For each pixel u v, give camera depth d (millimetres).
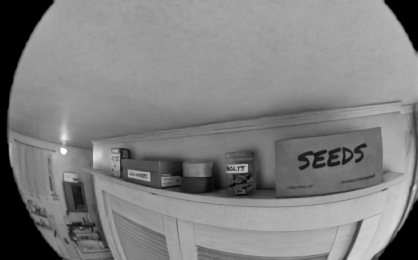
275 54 181
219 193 432
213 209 492
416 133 226
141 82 243
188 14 118
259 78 246
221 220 472
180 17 121
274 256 385
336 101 330
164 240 589
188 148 599
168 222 589
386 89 218
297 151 332
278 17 119
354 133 271
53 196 1191
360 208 286
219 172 530
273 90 290
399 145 260
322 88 268
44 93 196
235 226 448
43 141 1279
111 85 238
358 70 183
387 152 288
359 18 83
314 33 132
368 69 171
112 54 158
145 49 163
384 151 296
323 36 133
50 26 57
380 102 302
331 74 213
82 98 270
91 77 199
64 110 324
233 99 336
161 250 596
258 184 467
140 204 646
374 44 110
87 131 652
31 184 800
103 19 98
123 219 752
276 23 128
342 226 313
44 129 583
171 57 186
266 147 478
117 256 737
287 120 452
